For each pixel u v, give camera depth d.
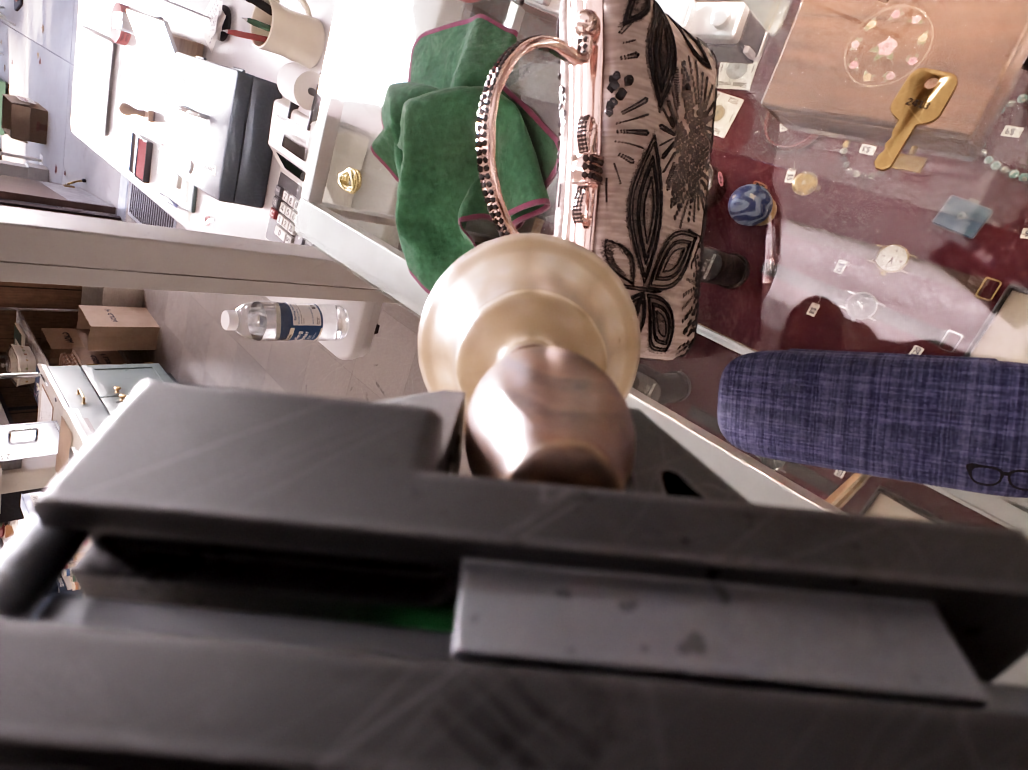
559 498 0.052
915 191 0.660
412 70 0.548
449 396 0.100
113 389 3.056
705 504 0.053
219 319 3.026
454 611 0.054
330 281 0.821
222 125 1.105
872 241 0.689
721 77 0.791
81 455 0.051
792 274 0.745
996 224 0.616
